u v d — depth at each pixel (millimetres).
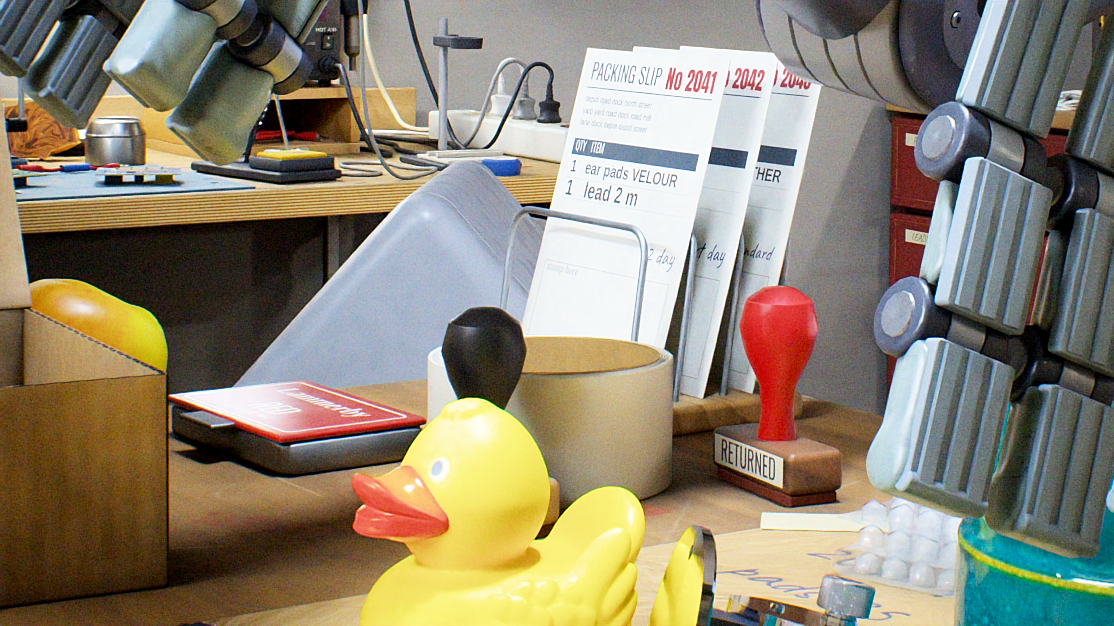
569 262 1077
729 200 1040
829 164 3653
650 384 890
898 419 425
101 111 2960
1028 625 563
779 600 757
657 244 1031
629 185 1057
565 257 1080
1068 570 556
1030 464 437
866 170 3695
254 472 924
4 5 663
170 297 3055
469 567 652
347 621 726
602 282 1055
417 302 1973
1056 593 557
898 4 926
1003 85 446
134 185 2446
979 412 430
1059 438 439
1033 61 450
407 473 651
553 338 953
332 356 1977
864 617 617
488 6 3298
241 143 658
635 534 678
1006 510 436
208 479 911
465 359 832
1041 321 449
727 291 1027
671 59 1056
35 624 718
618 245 1053
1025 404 443
